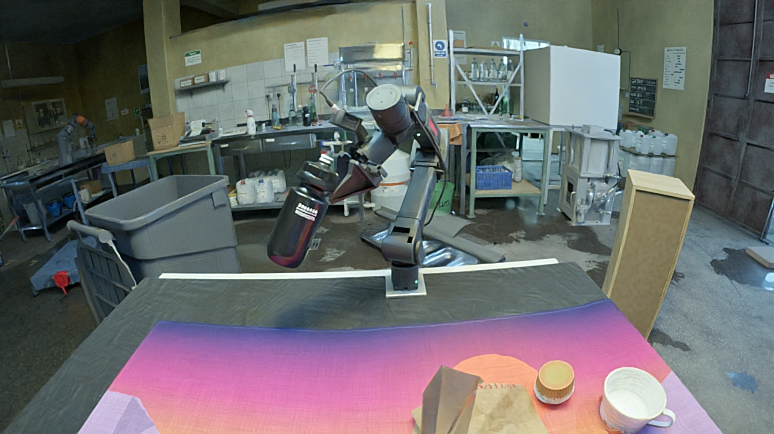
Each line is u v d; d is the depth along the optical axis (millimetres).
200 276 864
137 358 548
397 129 592
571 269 806
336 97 3475
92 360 524
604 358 511
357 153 633
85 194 3860
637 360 484
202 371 537
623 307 1423
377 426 445
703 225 2691
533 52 3146
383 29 3191
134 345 584
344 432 436
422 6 2987
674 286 1842
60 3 2953
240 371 546
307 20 3138
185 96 3406
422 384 519
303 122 3009
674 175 3579
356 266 2448
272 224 3245
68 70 4864
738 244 2240
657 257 1256
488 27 5092
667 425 330
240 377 532
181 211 1239
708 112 2841
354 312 712
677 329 1469
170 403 458
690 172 3265
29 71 3913
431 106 3400
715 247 2247
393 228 733
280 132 2865
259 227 3191
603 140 2608
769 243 2173
